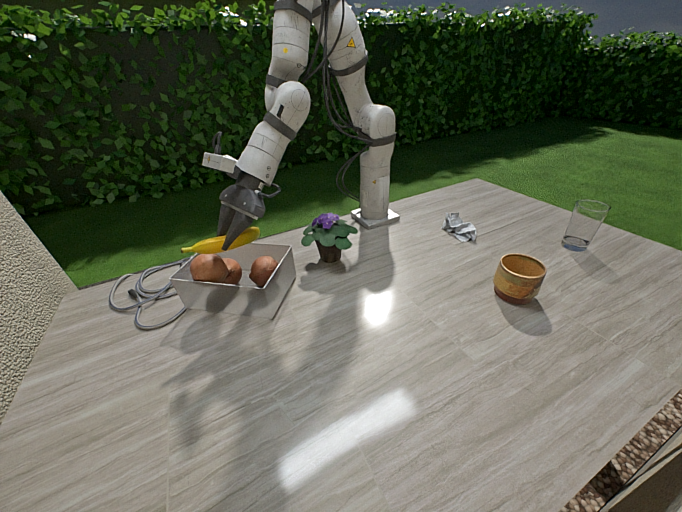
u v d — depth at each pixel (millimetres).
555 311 586
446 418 425
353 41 624
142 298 686
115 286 716
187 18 2895
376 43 3863
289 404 455
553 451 383
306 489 363
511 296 594
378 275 712
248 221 539
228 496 361
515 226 875
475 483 359
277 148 558
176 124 3303
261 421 435
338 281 701
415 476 368
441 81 4402
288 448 403
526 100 5415
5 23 2533
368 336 558
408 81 4215
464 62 4608
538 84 5287
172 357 541
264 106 3633
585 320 563
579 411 423
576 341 524
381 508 344
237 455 399
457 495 350
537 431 404
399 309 613
